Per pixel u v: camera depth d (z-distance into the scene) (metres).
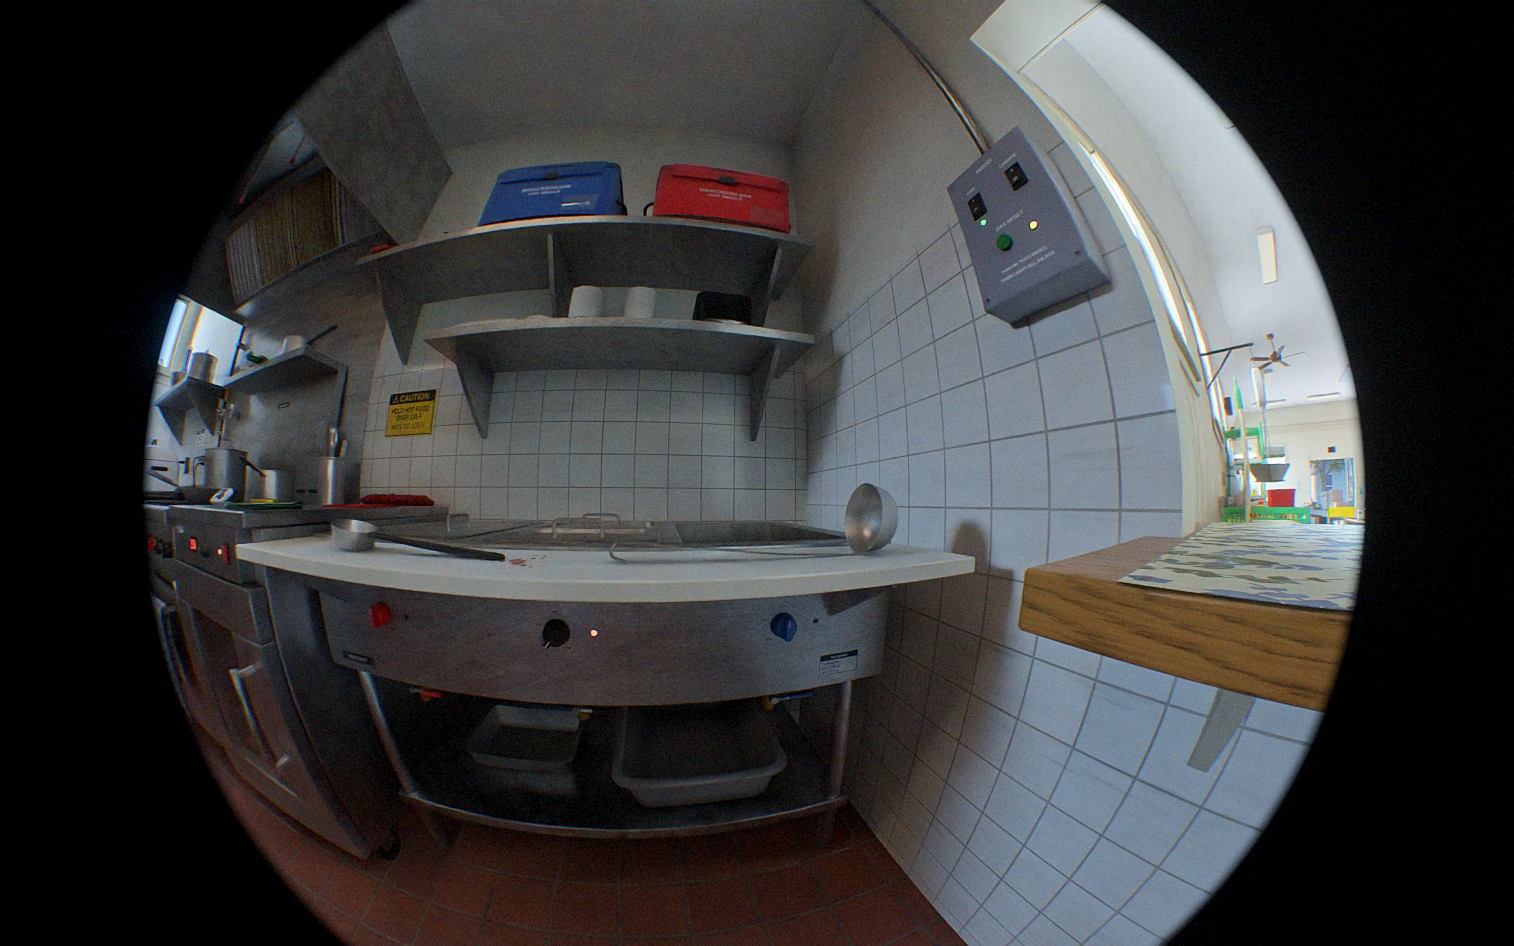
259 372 0.404
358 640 0.352
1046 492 0.389
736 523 1.117
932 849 0.452
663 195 0.782
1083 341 0.305
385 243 0.676
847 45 0.576
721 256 0.957
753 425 1.163
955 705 0.518
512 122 0.824
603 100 0.870
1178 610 0.074
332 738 0.256
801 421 1.259
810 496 1.221
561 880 0.432
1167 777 0.125
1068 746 0.282
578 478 1.065
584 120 0.968
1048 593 0.148
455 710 0.772
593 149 1.027
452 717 0.743
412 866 0.260
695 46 0.641
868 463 0.863
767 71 0.800
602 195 0.737
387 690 0.488
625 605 0.495
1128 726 0.208
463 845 0.416
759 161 1.233
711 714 1.005
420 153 0.555
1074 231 0.225
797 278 1.265
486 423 0.962
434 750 0.546
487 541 0.475
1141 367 0.231
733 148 1.200
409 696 0.568
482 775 0.535
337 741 0.266
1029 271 0.309
